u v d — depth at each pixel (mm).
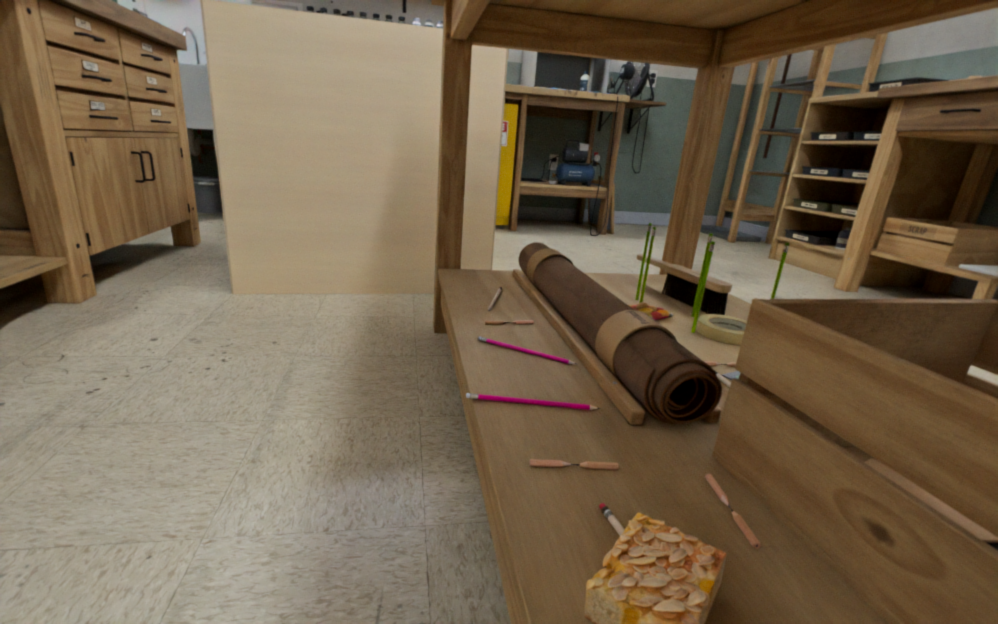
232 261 1633
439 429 965
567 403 674
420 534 704
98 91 1564
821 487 443
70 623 546
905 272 2441
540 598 386
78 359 1144
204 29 1406
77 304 1480
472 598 610
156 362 1155
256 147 1536
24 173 1351
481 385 723
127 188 1732
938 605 351
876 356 393
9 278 1230
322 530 699
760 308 512
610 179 3305
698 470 560
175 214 2099
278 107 1513
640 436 620
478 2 874
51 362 1121
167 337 1295
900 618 376
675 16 1202
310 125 1549
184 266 1956
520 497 496
